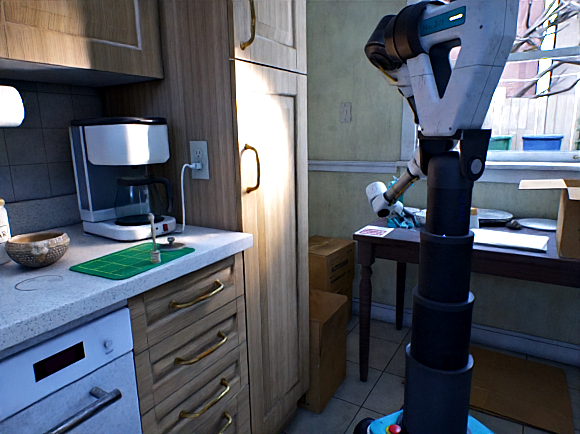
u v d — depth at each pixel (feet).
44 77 3.703
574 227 4.471
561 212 4.833
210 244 3.436
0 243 2.965
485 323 7.340
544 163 6.422
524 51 6.499
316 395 5.600
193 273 3.315
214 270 3.538
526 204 6.634
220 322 3.713
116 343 2.674
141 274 2.725
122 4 3.524
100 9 3.356
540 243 4.994
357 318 8.516
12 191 3.847
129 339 2.762
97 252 3.271
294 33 4.318
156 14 3.834
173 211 4.302
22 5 2.859
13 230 3.847
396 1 7.110
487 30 2.434
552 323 6.761
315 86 8.246
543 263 4.612
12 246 2.723
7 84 3.727
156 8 3.828
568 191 4.290
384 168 7.752
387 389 6.151
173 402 3.255
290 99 4.397
